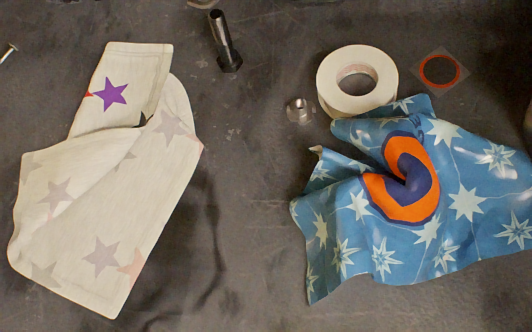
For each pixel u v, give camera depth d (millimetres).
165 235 476
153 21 563
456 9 530
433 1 536
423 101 481
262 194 481
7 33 577
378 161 439
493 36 515
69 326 455
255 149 498
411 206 398
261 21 549
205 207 482
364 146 439
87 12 576
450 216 448
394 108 479
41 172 506
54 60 558
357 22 536
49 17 579
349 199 405
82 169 493
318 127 499
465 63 508
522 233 425
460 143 433
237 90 522
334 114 501
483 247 429
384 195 398
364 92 507
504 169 433
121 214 485
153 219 481
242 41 542
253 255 462
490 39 514
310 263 447
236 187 486
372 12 539
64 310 461
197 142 499
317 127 499
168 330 446
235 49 530
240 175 490
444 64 508
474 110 489
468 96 495
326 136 495
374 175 410
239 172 491
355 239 395
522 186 434
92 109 522
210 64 536
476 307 428
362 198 412
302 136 497
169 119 506
